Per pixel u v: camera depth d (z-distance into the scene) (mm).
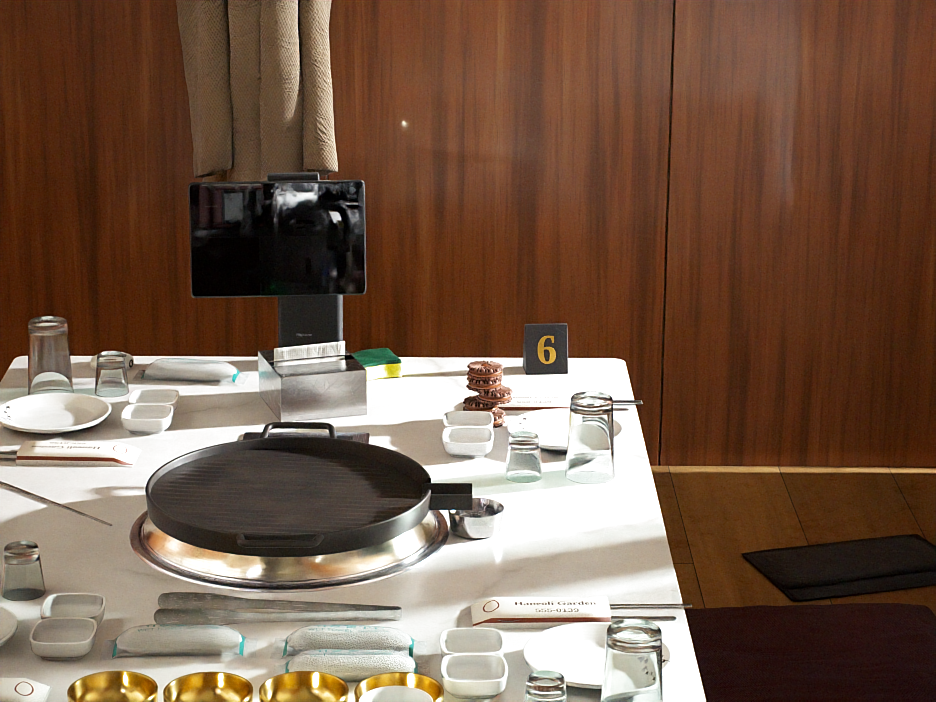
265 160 3736
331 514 2757
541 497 2938
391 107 3892
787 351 4022
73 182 3926
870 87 3889
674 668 2460
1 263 3966
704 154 3919
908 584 3572
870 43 3867
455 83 3881
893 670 3180
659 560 2743
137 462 3051
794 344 4018
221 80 3696
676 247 3966
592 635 2511
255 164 3741
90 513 2876
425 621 2571
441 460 3066
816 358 4026
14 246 3957
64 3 3838
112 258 3964
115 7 3840
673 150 3917
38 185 3927
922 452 4077
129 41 3857
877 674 3169
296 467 2903
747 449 4073
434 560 2739
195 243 3347
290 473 2882
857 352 4023
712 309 3999
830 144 3916
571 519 2867
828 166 3927
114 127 3899
